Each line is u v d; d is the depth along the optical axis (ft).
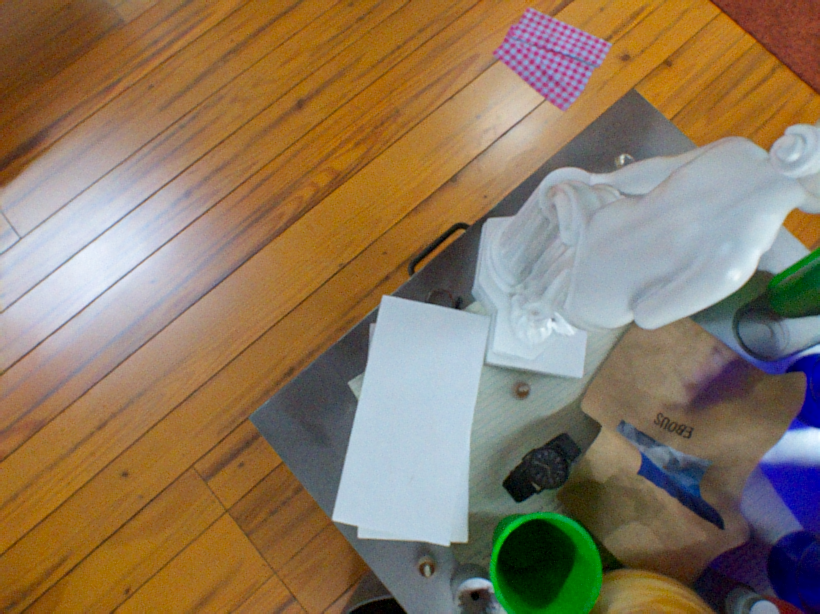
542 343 1.559
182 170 4.629
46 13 4.986
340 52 4.897
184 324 4.333
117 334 4.315
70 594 3.889
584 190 1.004
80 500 4.034
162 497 4.042
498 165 4.642
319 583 3.914
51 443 4.125
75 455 4.106
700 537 1.417
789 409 1.536
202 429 4.153
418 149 4.673
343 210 4.549
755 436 1.517
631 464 1.444
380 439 1.294
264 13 4.981
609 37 4.929
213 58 4.874
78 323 4.334
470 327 1.354
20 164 4.642
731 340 1.720
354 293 4.392
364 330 1.725
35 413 4.176
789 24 4.952
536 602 1.338
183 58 4.875
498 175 4.622
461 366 1.333
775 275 1.768
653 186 0.943
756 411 1.559
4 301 4.372
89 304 4.388
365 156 4.660
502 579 1.377
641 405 1.655
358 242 4.487
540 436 1.653
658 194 0.803
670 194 0.774
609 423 1.652
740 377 1.689
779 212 0.654
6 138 4.698
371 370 1.332
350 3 5.004
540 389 1.684
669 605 1.247
